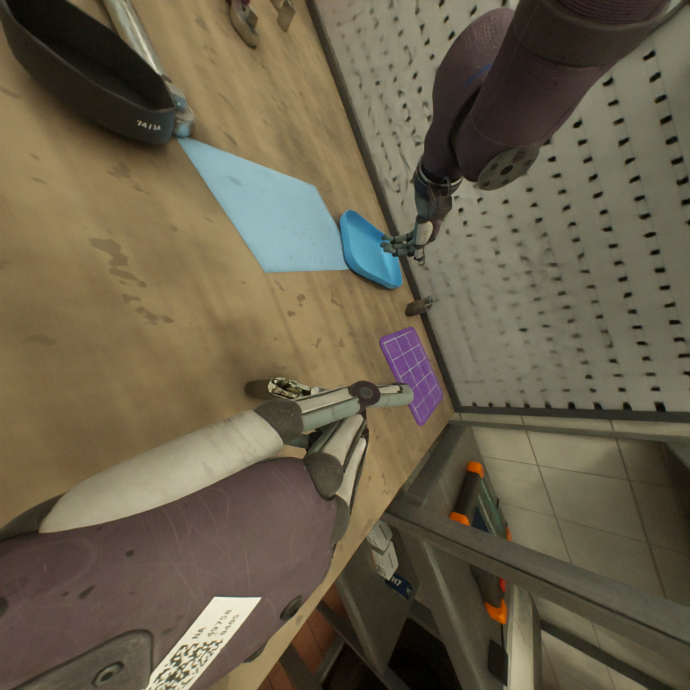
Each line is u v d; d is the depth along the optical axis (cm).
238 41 32.7
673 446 36.8
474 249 49.4
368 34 47.8
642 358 38.7
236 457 5.9
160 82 18.0
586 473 48.8
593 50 11.7
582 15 10.7
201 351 19.5
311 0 52.4
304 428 8.1
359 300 39.7
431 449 73.7
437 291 54.9
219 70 28.7
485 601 41.9
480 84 16.6
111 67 17.7
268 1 41.4
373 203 54.5
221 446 5.9
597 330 39.5
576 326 41.1
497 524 50.1
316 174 39.3
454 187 27.4
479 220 45.4
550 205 38.6
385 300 47.0
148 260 18.3
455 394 59.5
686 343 34.0
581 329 40.8
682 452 35.2
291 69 41.6
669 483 41.3
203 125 25.0
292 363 26.1
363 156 55.7
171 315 18.5
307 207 35.2
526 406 50.9
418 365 50.7
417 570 36.1
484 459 62.9
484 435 60.8
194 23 27.5
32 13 14.2
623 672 54.5
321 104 47.0
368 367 36.9
